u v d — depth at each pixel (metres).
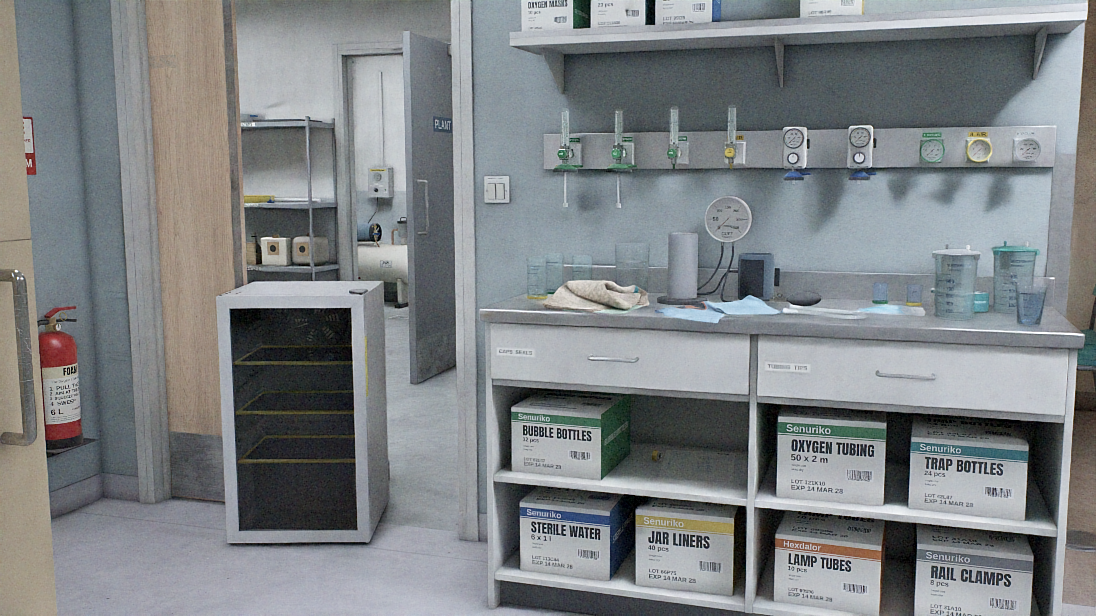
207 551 3.436
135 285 3.824
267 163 7.289
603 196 3.231
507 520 3.048
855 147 2.872
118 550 3.450
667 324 2.682
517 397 3.089
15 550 1.660
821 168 3.013
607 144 3.187
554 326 2.790
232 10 3.675
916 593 2.638
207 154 3.755
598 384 2.771
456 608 2.979
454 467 4.398
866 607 2.679
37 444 1.693
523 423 2.926
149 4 3.751
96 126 3.803
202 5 3.682
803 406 2.796
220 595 3.079
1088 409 5.404
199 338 3.868
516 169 3.310
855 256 3.014
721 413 3.181
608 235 3.241
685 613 2.841
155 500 3.927
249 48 7.218
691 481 2.856
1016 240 2.874
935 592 2.622
